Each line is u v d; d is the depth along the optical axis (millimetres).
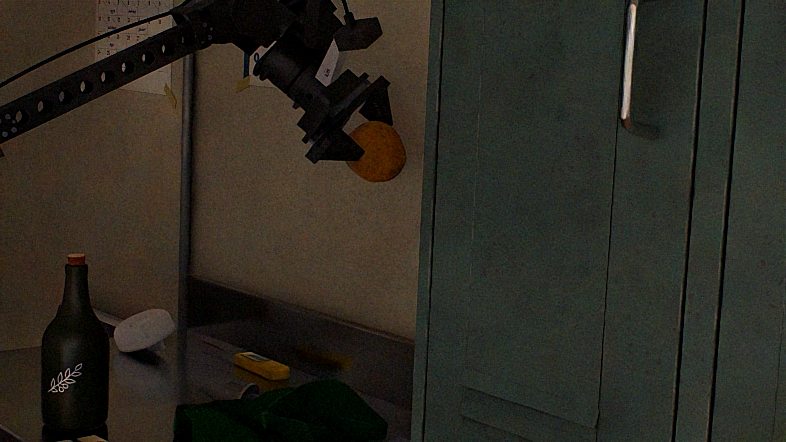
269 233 1979
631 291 948
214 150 2088
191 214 2154
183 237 2139
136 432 1556
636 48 892
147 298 2284
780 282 850
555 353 1010
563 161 993
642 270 939
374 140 1566
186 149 2119
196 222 2143
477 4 1057
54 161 2543
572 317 994
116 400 1691
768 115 851
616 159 952
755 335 867
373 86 1608
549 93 1000
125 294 2346
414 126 1705
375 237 1781
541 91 1007
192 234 2154
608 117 956
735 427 883
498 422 1058
